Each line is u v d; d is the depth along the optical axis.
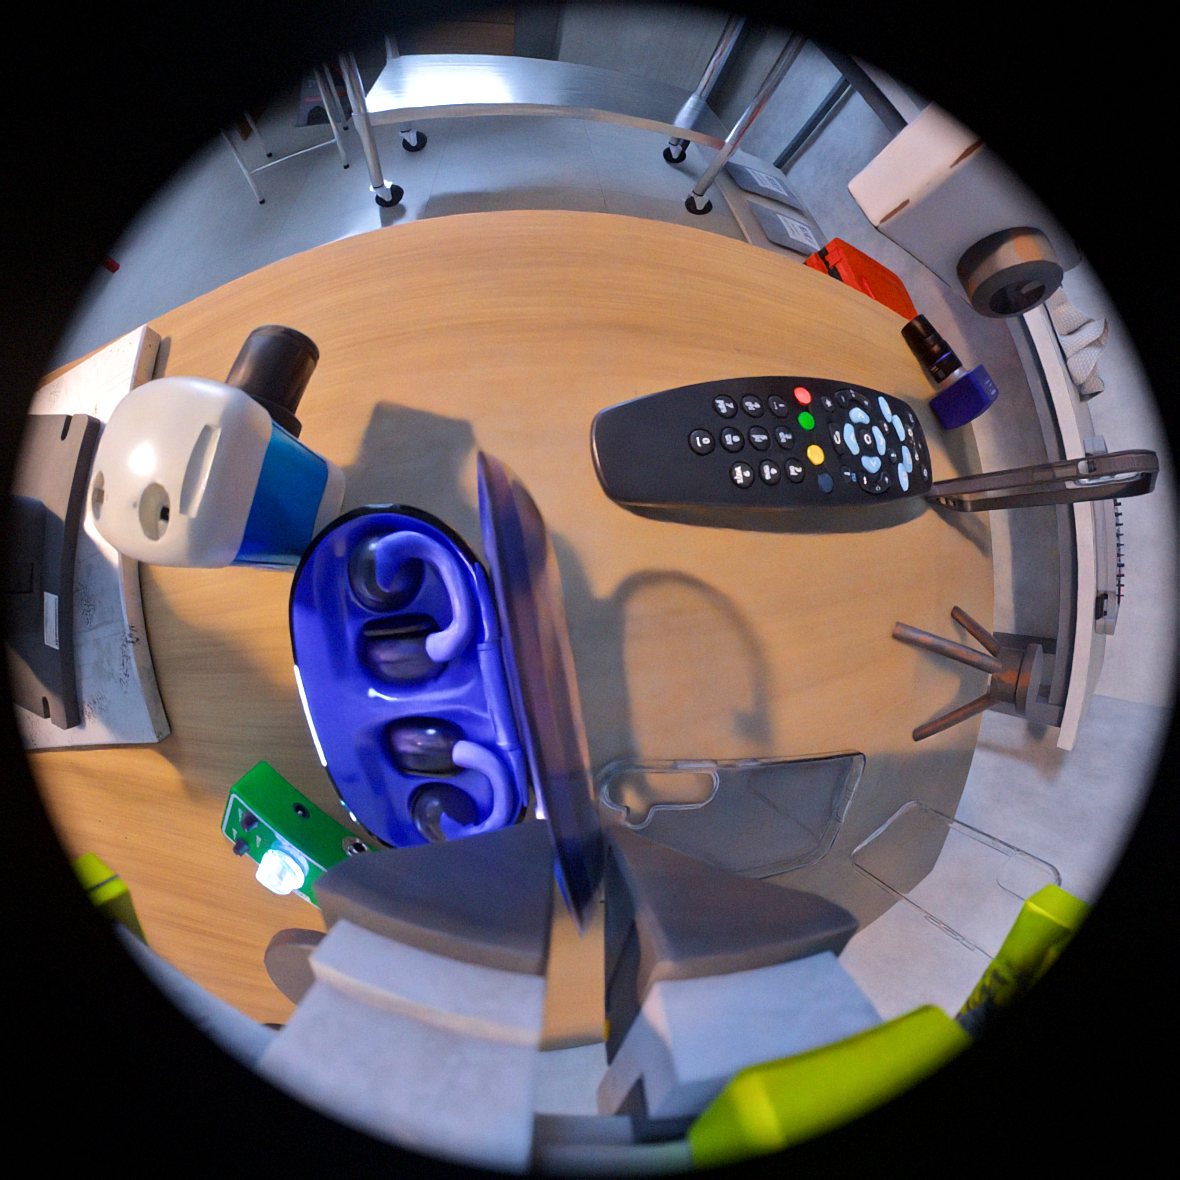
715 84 0.503
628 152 0.901
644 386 0.157
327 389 0.128
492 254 0.140
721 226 0.988
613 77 0.472
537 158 0.827
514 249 0.142
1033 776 0.291
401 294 0.132
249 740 0.123
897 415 0.157
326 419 0.129
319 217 0.667
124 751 0.094
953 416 0.188
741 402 0.142
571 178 0.862
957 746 0.232
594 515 0.154
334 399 0.129
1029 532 0.567
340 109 0.501
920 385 0.207
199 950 0.094
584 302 0.150
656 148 0.927
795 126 0.673
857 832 0.201
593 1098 0.111
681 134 0.555
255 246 0.612
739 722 0.171
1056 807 0.209
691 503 0.142
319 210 0.661
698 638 0.164
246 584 0.123
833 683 0.184
